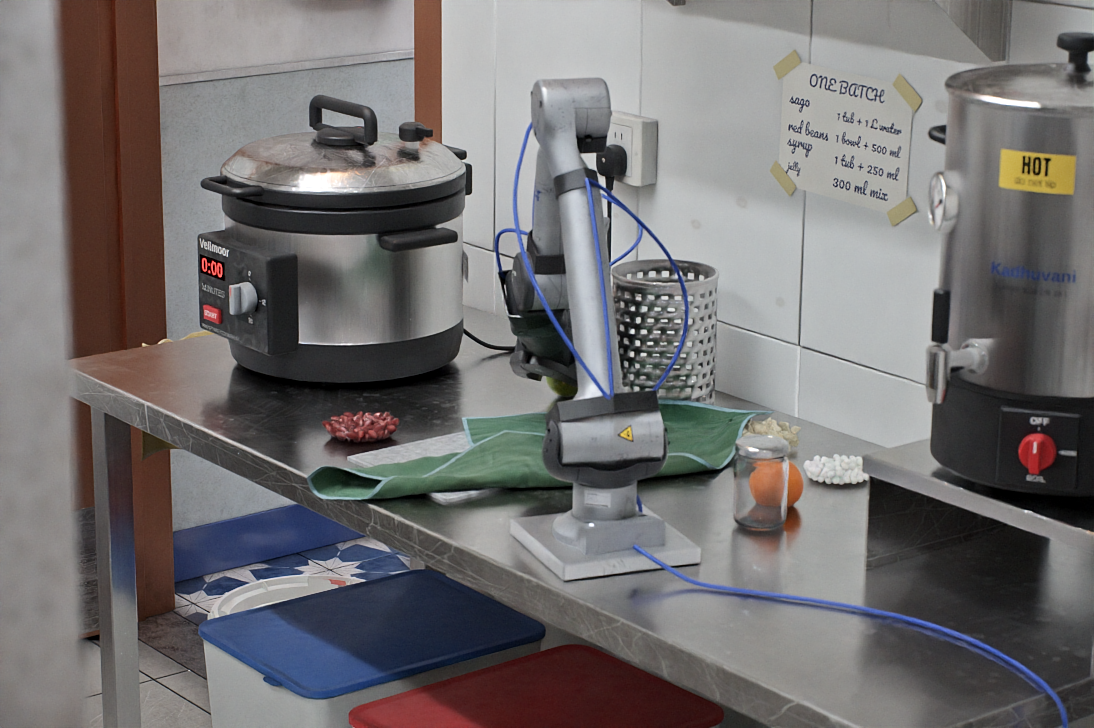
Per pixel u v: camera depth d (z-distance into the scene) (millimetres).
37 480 818
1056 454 2423
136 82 4487
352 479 2896
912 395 3004
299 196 3168
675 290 3082
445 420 3127
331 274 3193
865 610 2525
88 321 4479
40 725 838
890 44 2940
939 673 2382
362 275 3196
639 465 2645
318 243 3183
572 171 2697
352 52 4907
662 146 3280
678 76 3235
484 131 3570
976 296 2434
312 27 4840
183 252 4770
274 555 5043
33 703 835
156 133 4534
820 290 3095
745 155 3161
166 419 3154
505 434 3024
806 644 2447
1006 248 2399
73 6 4329
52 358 812
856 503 2844
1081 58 2435
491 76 3538
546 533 2688
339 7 4867
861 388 3068
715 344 3157
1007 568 2651
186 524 4906
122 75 4454
